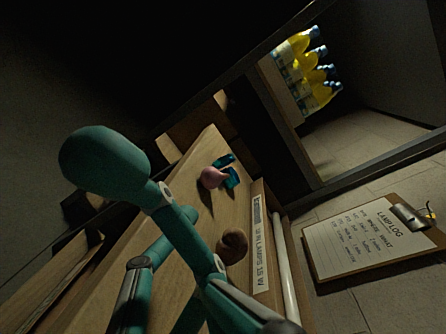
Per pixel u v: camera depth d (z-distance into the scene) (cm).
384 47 80.9
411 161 75.2
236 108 150.3
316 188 84.0
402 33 69.1
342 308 52.0
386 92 95.7
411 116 87.9
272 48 63.7
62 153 6.6
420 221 54.1
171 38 445.9
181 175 33.9
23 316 58.4
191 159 39.7
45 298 63.3
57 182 106.6
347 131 118.6
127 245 19.7
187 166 37.1
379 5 72.2
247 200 56.7
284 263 50.1
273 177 128.3
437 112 73.1
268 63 70.8
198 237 10.9
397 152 74.1
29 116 111.0
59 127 122.4
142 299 9.8
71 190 110.6
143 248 20.9
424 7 57.1
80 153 6.3
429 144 71.4
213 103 87.3
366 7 78.8
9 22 128.6
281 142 166.9
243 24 772.8
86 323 14.2
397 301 47.0
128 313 8.8
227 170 47.9
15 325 56.5
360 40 93.5
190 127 93.1
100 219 80.6
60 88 136.6
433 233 51.1
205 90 71.4
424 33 61.5
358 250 58.1
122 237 22.5
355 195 78.0
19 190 91.8
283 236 58.9
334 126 133.2
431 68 65.7
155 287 20.0
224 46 554.3
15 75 115.6
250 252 41.4
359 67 106.7
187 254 10.5
